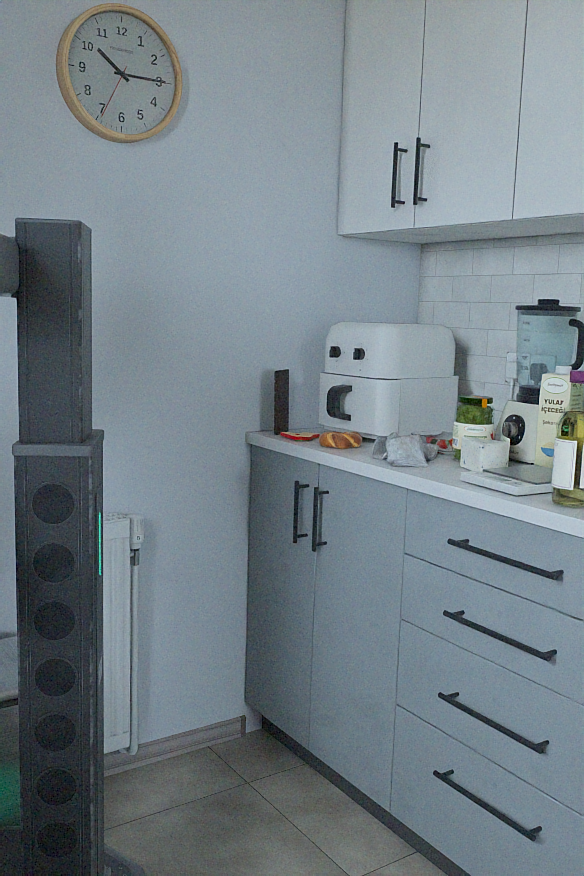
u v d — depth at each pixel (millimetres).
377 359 2159
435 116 2067
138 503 2199
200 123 2142
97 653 1301
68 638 1249
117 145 2031
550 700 1541
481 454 1805
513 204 1888
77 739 1275
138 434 2171
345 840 2008
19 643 1243
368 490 1941
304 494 2157
